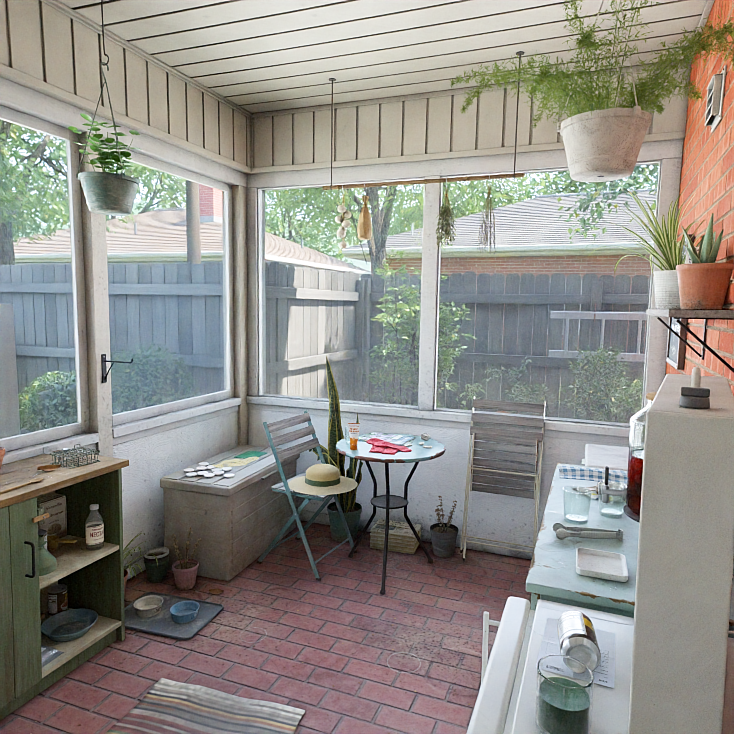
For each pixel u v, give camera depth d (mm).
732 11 1951
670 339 2795
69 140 2652
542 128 3152
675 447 703
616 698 950
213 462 3456
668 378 1061
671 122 2933
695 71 2710
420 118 3387
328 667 2368
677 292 1948
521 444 3371
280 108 3659
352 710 2124
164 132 3060
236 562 3125
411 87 3271
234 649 2482
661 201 3001
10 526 1994
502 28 2577
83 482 2531
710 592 698
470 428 3399
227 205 3774
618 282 5303
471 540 3526
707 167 2200
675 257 1942
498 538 3471
